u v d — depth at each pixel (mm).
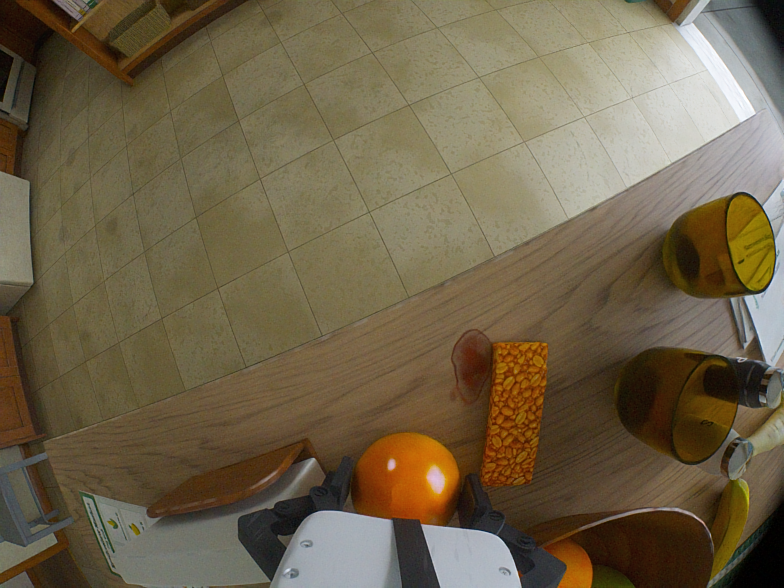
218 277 1129
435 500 159
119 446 301
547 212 900
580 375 210
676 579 107
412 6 1073
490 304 233
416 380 240
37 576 1378
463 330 236
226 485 201
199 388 282
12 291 1314
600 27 878
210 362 1106
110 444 304
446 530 115
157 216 1228
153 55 1328
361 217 1034
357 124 1069
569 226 223
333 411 252
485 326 233
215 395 277
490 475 206
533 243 230
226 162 1173
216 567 130
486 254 936
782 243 142
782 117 564
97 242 1310
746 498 110
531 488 208
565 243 223
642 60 825
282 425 260
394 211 1012
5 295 1301
